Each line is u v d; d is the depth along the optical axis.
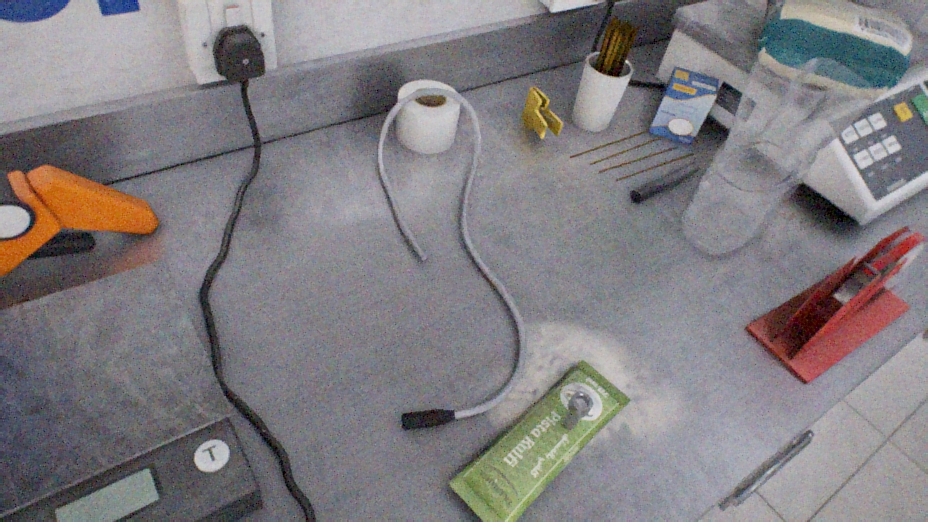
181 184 0.690
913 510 1.512
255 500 0.453
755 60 0.811
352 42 0.759
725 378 0.611
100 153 0.647
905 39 0.683
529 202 0.751
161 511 0.423
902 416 1.700
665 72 0.943
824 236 0.784
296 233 0.664
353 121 0.813
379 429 0.525
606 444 0.545
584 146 0.846
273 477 0.486
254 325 0.578
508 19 0.883
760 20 0.890
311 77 0.732
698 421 0.574
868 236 0.797
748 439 0.568
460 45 0.833
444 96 0.778
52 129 0.602
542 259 0.688
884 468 1.581
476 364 0.583
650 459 0.541
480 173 0.776
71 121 0.607
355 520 0.472
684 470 0.538
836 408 1.688
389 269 0.648
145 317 0.516
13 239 0.532
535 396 0.568
